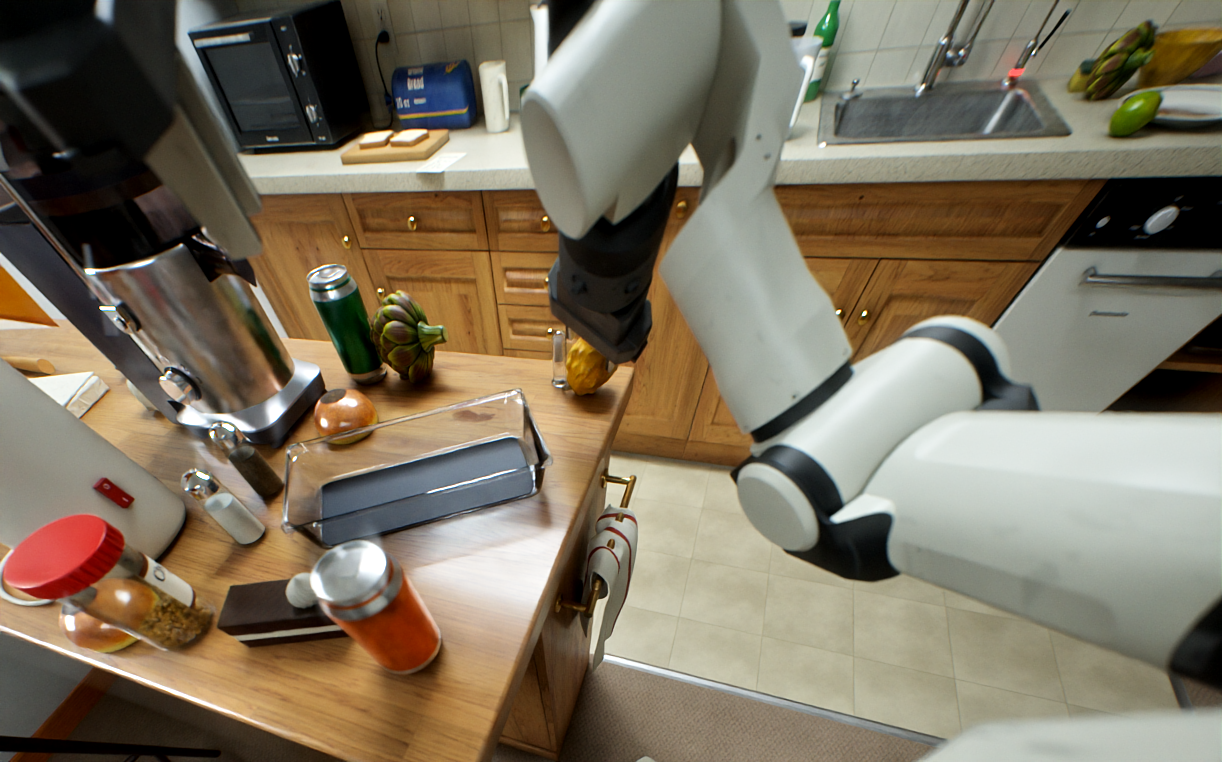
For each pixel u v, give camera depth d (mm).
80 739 1439
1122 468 149
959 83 1074
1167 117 802
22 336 804
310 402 568
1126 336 1030
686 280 242
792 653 1338
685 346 1374
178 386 467
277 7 1352
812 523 246
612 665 1379
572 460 478
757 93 198
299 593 343
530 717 908
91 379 643
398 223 1332
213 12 1328
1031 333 1079
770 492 256
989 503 180
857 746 1184
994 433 190
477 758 323
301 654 385
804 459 238
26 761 1361
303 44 1189
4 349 783
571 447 489
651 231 275
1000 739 97
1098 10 955
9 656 1268
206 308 431
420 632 318
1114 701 1175
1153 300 968
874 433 226
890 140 929
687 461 1800
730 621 1415
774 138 205
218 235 209
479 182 1153
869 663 1297
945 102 1061
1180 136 804
